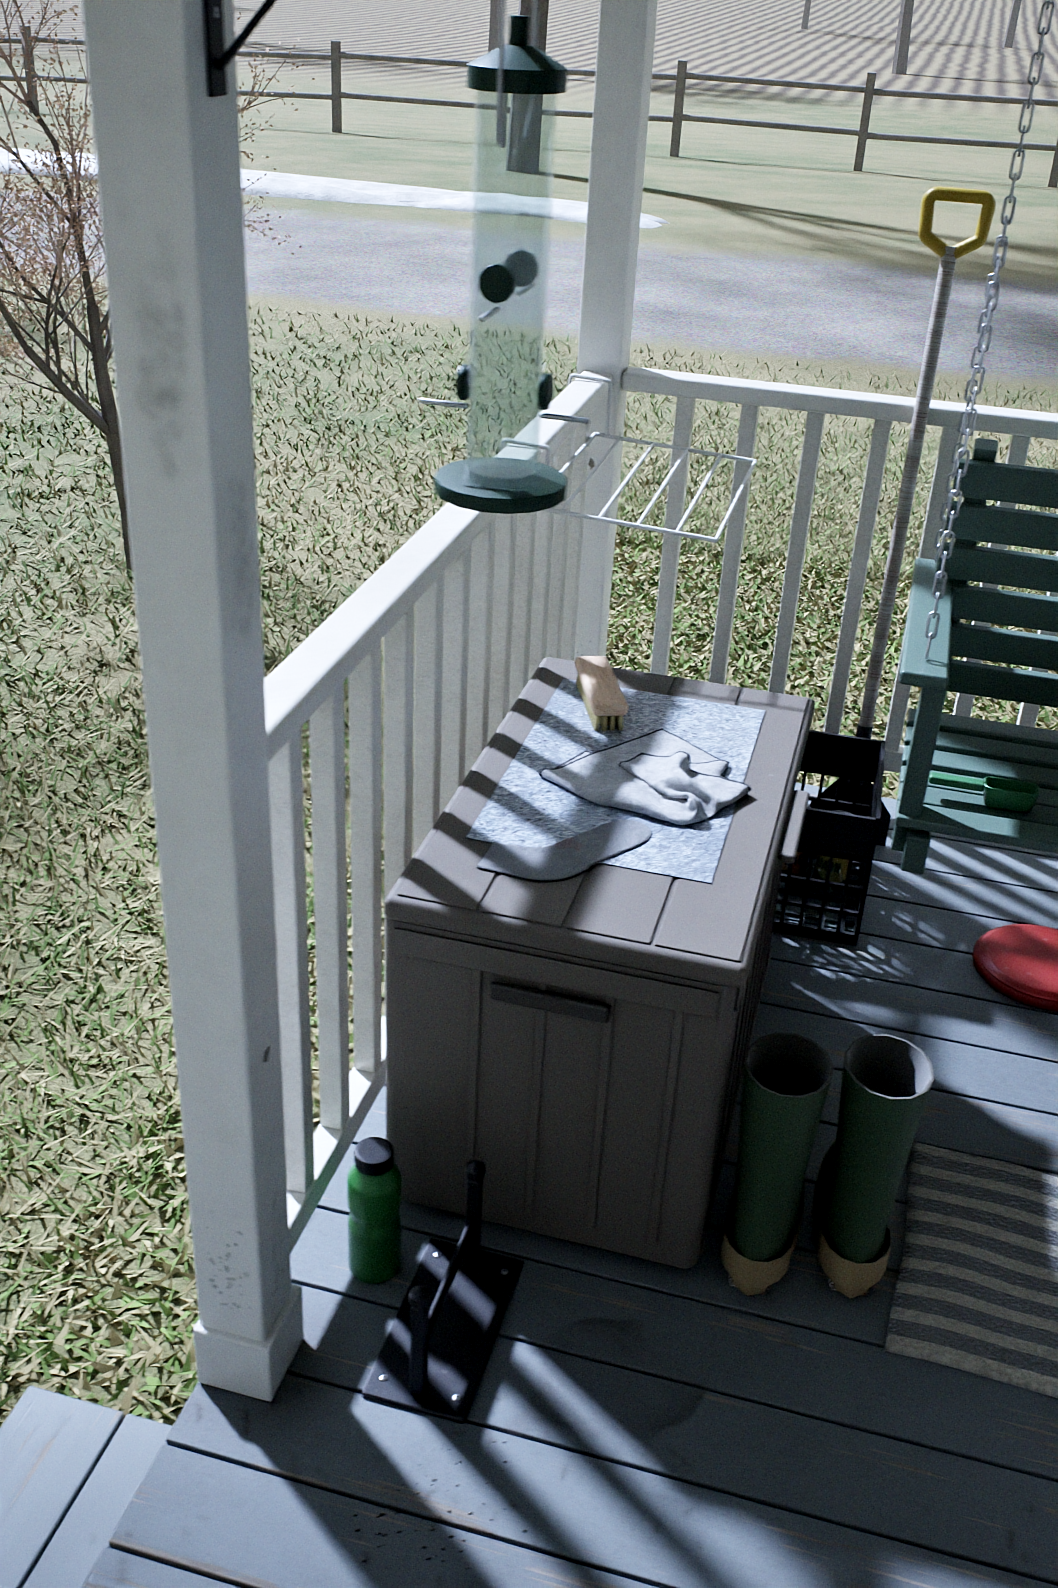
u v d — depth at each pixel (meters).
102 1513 1.962
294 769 1.709
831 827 2.749
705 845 2.071
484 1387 1.945
